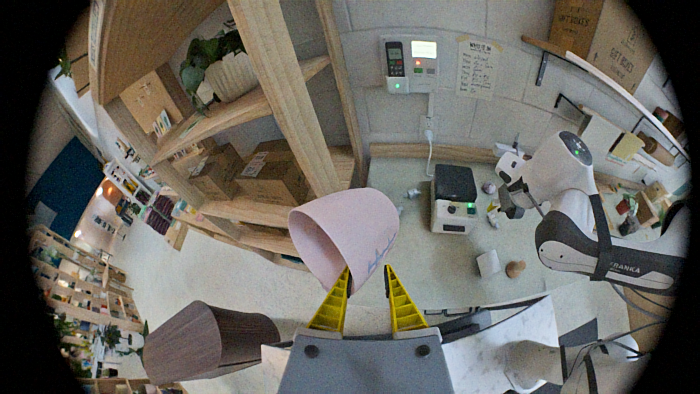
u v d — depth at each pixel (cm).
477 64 35.5
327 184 38.8
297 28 35.1
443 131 61.2
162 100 48.2
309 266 17.5
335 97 57.3
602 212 7.2
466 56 34.7
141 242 212.0
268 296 131.1
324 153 36.4
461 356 34.8
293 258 138.9
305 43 40.0
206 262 158.6
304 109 26.7
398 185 66.1
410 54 37.9
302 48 41.5
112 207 394.1
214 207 69.5
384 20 32.0
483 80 39.1
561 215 12.8
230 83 26.1
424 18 28.9
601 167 34.2
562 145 12.1
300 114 25.7
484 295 37.9
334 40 34.4
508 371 24.0
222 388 66.4
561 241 11.7
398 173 69.4
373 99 56.2
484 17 22.0
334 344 5.6
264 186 53.0
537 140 47.7
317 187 35.2
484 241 47.4
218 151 63.3
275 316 119.6
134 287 134.4
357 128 64.1
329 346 5.4
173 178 54.4
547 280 31.7
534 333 28.6
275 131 73.2
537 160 18.1
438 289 42.9
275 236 101.6
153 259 173.2
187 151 87.1
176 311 116.4
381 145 70.7
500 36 24.6
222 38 16.4
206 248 170.9
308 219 17.8
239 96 30.2
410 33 34.1
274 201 60.4
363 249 12.2
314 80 51.9
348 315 116.3
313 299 126.9
